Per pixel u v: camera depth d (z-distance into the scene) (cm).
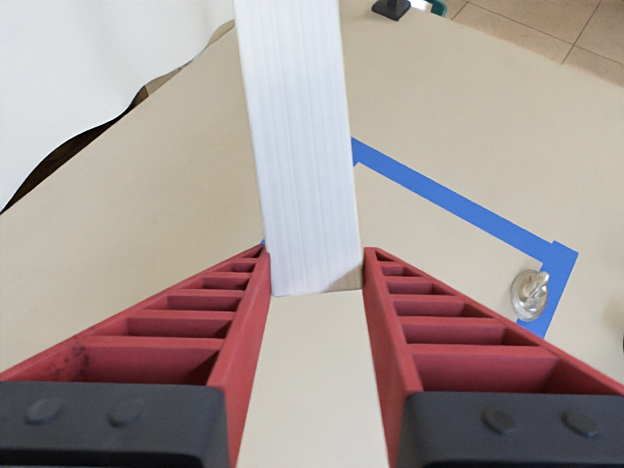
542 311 52.9
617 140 68.4
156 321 8.4
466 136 67.9
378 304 9.3
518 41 220.5
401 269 11.3
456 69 75.7
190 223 58.6
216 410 6.1
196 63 74.5
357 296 54.0
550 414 6.0
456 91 72.9
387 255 12.0
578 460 5.3
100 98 63.8
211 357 7.4
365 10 83.4
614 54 217.5
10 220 58.0
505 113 70.6
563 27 227.4
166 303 9.3
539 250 58.0
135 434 5.5
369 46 78.1
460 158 65.6
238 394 7.5
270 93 11.2
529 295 52.6
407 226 59.3
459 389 7.6
